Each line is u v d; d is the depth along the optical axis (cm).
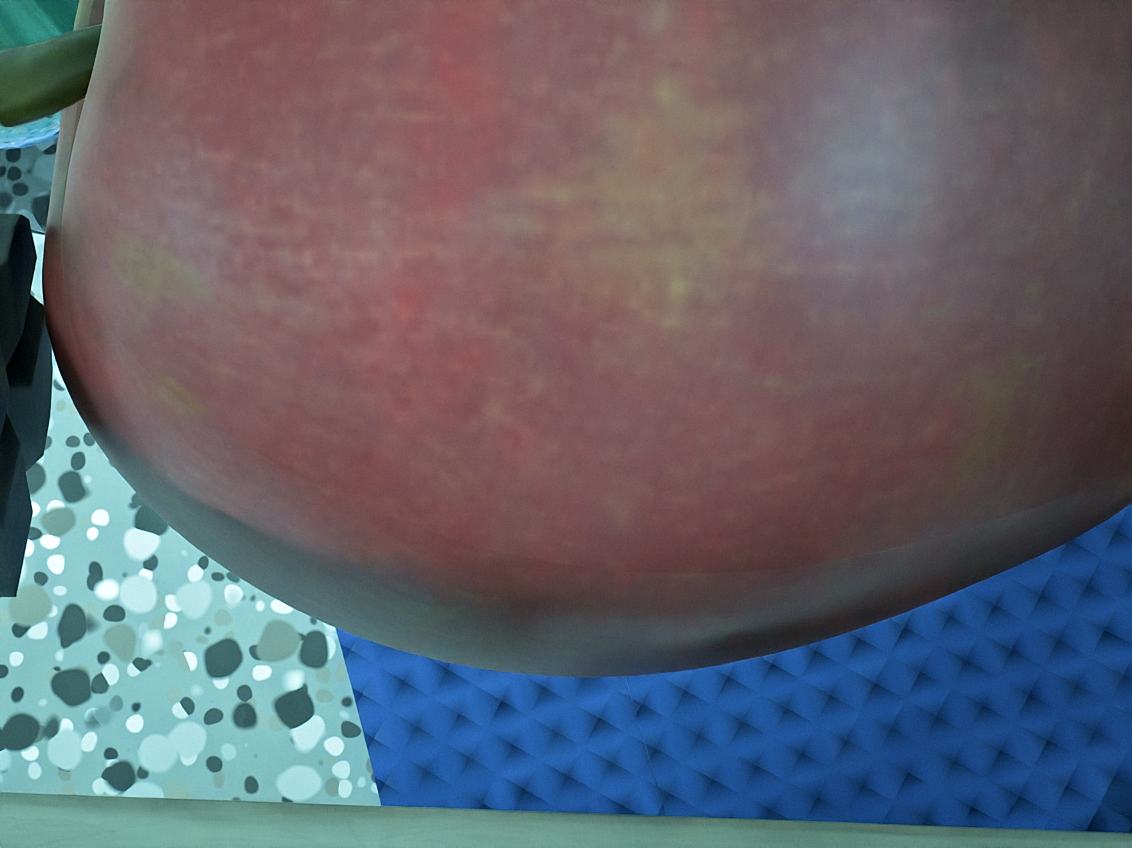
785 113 13.0
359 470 13.7
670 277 13.1
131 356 14.3
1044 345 13.9
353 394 13.5
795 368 13.3
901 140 13.1
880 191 13.1
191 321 13.8
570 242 13.0
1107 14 13.7
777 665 37.4
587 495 13.5
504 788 37.4
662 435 13.3
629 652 14.4
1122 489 14.9
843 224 13.1
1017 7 13.4
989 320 13.6
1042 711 36.8
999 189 13.4
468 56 13.0
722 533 13.6
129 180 14.0
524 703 37.6
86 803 12.8
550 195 13.0
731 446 13.4
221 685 38.4
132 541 39.0
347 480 13.8
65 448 39.4
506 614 14.1
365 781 37.9
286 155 13.4
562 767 37.4
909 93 13.1
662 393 13.3
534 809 37.3
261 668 38.4
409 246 13.2
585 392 13.3
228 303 13.7
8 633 38.9
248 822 12.6
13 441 16.9
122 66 14.1
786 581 13.9
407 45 13.1
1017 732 36.8
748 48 12.9
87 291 14.5
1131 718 36.6
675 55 12.9
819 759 37.0
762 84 12.9
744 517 13.6
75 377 15.8
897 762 36.9
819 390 13.4
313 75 13.3
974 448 13.9
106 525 39.1
